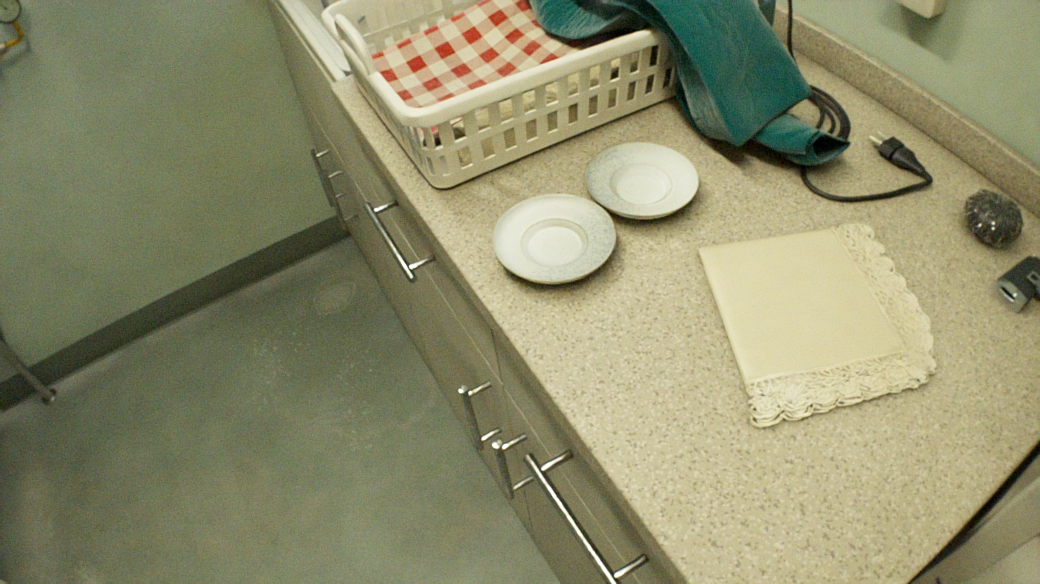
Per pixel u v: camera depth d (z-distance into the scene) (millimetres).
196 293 1834
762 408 502
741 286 582
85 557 1348
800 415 497
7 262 1419
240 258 1844
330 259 1951
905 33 704
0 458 1546
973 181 668
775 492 465
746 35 651
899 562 413
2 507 1440
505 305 609
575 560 912
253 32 1442
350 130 1021
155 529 1401
